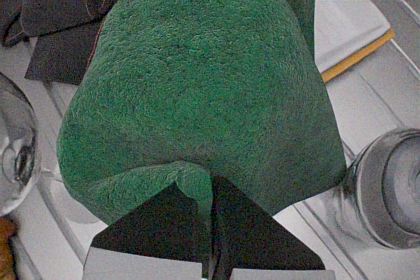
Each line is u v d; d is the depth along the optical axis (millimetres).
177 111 123
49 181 295
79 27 319
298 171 188
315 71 145
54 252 276
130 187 124
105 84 127
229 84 125
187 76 126
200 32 131
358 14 276
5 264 251
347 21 287
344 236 259
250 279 64
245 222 98
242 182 138
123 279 59
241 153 131
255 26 130
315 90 145
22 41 345
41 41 327
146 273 61
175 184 117
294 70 129
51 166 299
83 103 128
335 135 183
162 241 83
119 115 127
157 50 130
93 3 295
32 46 355
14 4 337
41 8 301
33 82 327
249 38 129
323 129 165
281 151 153
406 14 310
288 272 66
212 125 123
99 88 127
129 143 139
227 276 74
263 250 84
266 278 64
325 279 65
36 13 302
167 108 124
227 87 125
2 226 259
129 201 125
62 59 312
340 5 288
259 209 107
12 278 255
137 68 128
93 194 127
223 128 124
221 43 129
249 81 125
